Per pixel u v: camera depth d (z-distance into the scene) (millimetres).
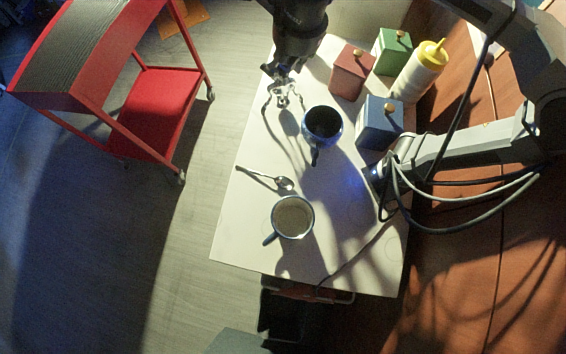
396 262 482
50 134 1482
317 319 1194
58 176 1393
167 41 1654
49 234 1291
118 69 654
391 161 373
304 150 541
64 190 1367
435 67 367
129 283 1231
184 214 1330
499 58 285
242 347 897
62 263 1246
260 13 1707
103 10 602
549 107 124
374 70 580
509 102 266
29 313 1140
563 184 167
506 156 213
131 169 1397
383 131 444
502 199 268
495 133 221
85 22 591
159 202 1347
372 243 492
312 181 525
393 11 573
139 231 1306
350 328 760
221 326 1185
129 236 1298
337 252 489
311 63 600
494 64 299
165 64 1593
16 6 1830
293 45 290
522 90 135
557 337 127
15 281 1193
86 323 1157
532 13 105
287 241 495
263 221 505
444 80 476
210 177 1380
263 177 527
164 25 1691
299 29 267
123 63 667
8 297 1156
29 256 1246
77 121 1499
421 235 483
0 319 1101
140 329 1167
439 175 457
